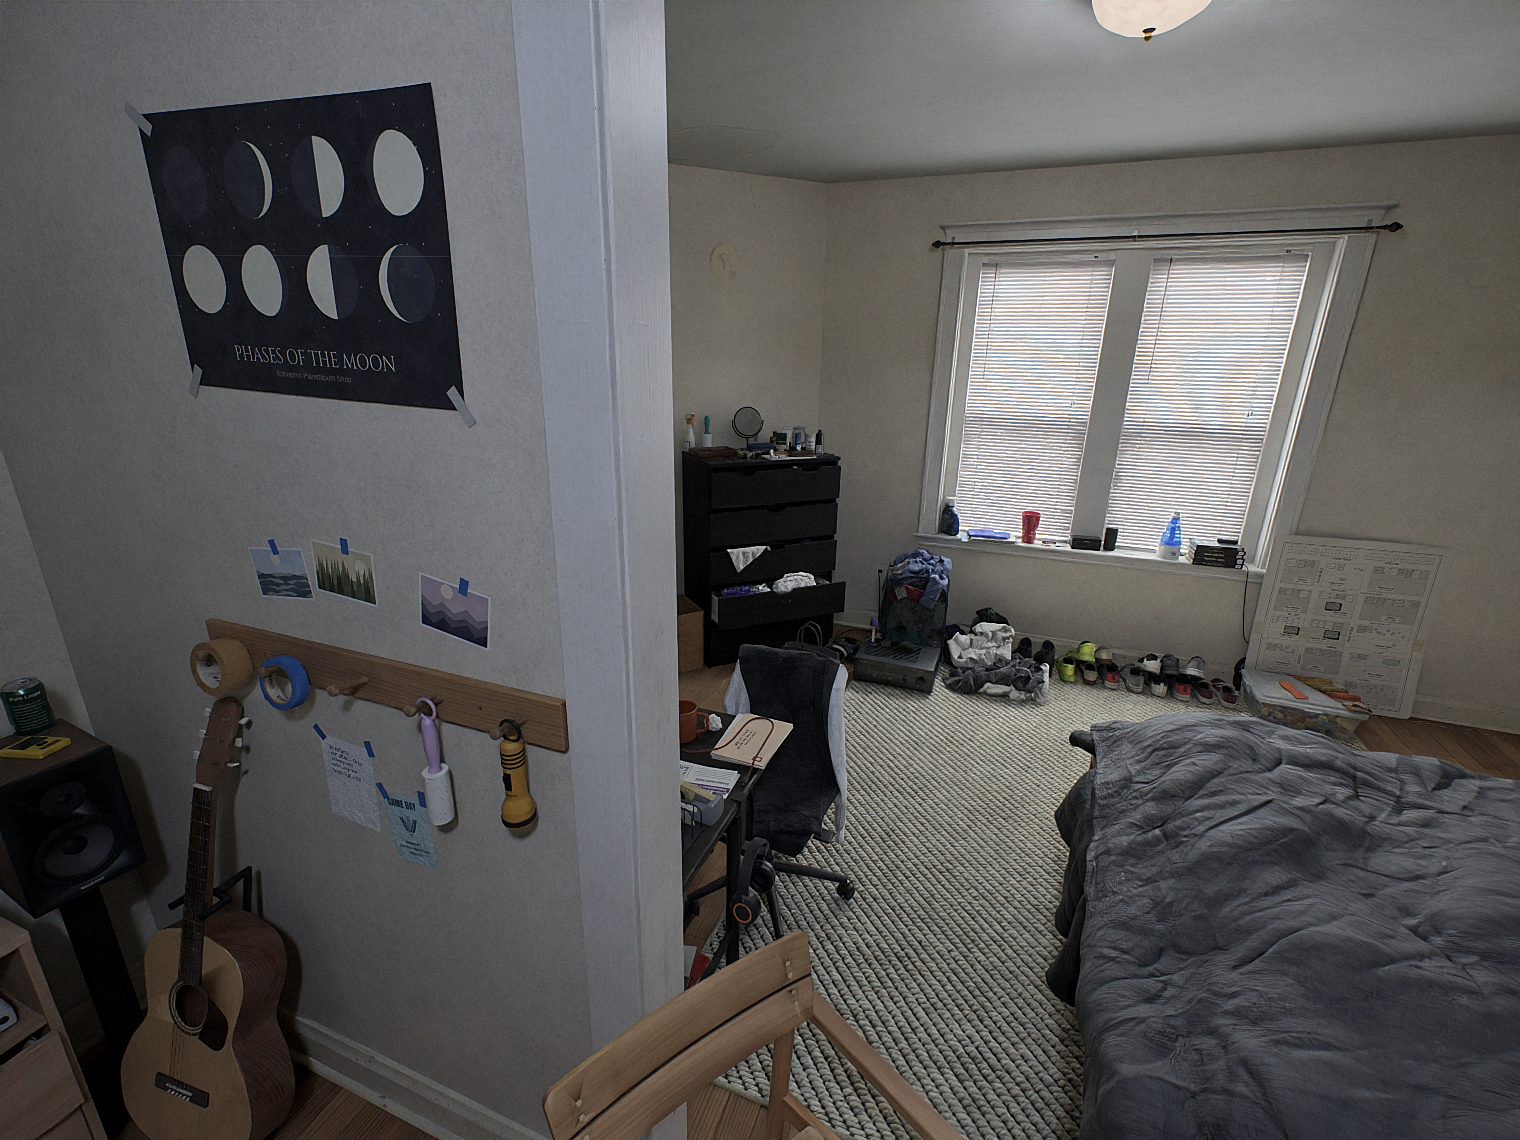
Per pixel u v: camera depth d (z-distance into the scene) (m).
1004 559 4.153
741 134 3.048
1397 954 1.371
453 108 0.890
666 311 0.997
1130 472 3.862
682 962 1.387
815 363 4.214
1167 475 3.799
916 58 2.224
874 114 2.759
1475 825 1.798
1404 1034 1.245
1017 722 3.450
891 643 4.023
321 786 1.443
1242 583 3.725
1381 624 3.520
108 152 1.143
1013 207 3.623
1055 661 4.143
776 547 4.337
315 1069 1.750
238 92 1.010
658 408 1.011
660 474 1.042
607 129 0.819
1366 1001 1.294
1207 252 3.452
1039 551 4.050
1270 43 2.085
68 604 1.614
